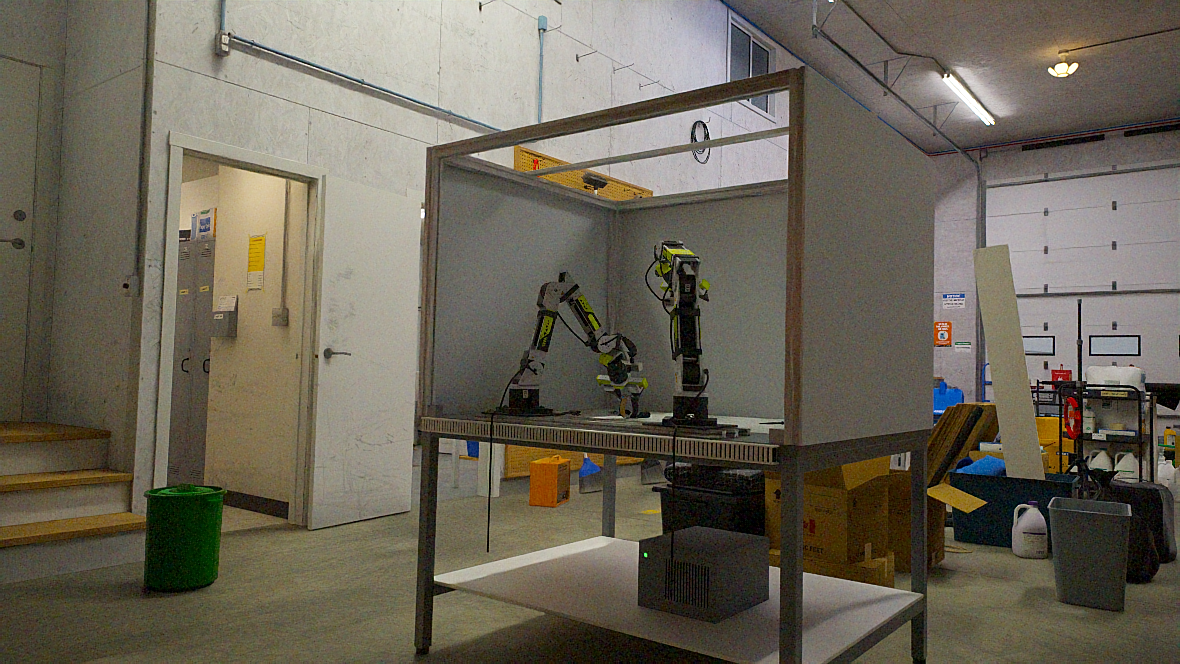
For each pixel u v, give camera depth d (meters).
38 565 3.554
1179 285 12.148
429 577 2.717
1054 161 13.267
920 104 11.973
